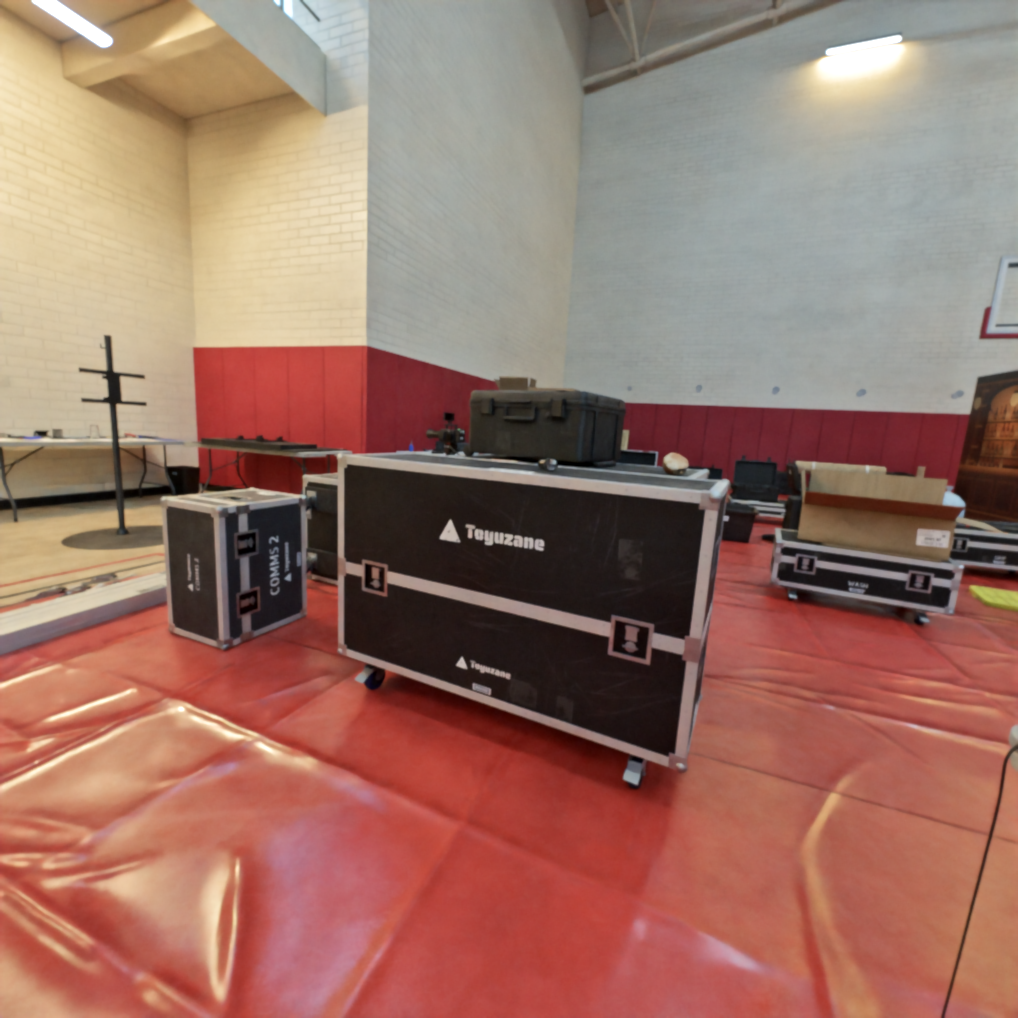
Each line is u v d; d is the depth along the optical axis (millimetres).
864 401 10543
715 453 11727
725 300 11276
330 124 5285
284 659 2204
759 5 10319
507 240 8672
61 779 1426
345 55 5111
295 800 1398
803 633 2861
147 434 6030
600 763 1630
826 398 10794
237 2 4245
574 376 12806
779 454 11225
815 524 3386
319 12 5158
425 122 6047
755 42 10429
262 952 998
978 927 1139
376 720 1794
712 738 1803
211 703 1840
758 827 1398
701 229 11268
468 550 1642
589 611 1470
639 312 12004
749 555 4759
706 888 1198
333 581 3217
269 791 1426
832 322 10571
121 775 1455
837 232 10332
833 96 10060
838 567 3232
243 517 2257
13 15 4530
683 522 1316
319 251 5553
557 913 1115
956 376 9915
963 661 2601
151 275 5869
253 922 1056
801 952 1060
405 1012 911
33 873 1137
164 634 2380
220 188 5970
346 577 1918
